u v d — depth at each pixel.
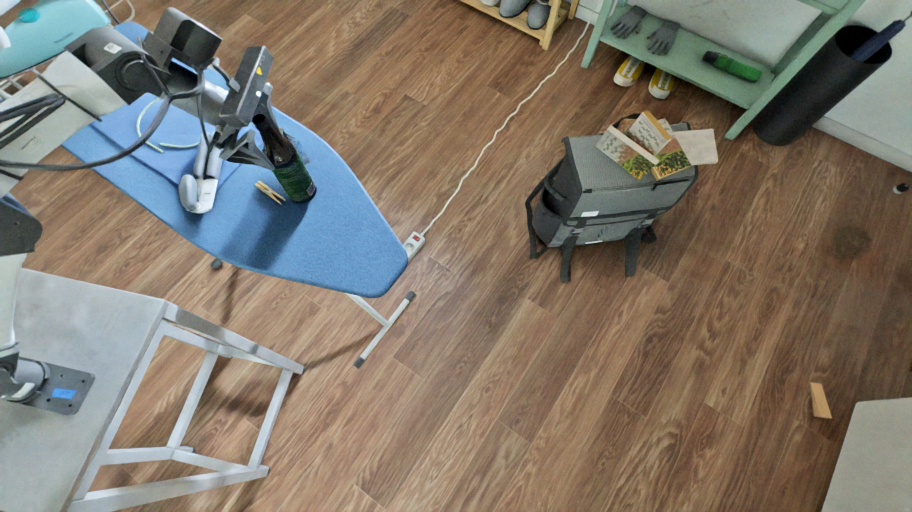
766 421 1.541
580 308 1.694
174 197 0.887
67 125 0.534
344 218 0.873
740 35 1.930
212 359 1.476
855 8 1.392
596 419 1.538
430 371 1.596
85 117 0.543
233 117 0.582
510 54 2.204
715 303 1.707
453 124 2.031
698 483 1.463
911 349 1.645
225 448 1.490
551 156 1.967
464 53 2.203
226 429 1.513
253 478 1.345
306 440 1.502
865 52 1.524
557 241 1.707
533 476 1.466
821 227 1.841
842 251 1.798
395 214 1.845
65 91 0.512
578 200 1.384
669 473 1.474
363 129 2.014
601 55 2.207
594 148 1.376
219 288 1.710
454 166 1.941
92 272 1.731
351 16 2.297
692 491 1.454
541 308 1.692
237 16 2.288
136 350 0.768
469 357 1.617
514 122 2.039
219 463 1.352
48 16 1.003
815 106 1.763
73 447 0.707
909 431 1.240
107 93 0.540
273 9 2.311
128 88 0.556
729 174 1.939
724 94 1.874
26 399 0.717
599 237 1.702
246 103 0.592
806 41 1.758
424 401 1.555
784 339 1.655
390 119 2.038
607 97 2.102
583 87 2.125
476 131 2.016
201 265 1.747
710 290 1.728
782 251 1.796
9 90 2.082
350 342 1.634
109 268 1.738
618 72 2.095
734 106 2.089
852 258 1.786
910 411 1.274
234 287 1.713
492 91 2.109
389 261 0.838
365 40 2.231
